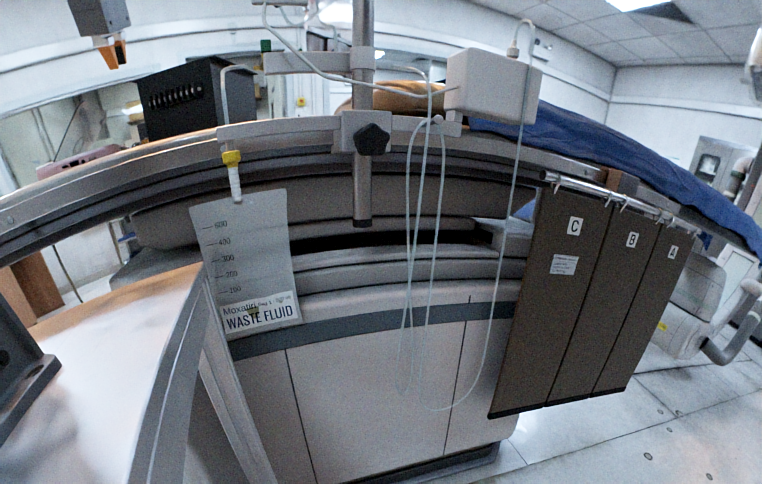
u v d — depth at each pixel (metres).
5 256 0.224
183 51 1.320
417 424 0.726
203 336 0.273
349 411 0.626
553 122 0.353
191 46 1.317
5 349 0.117
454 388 0.684
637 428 1.151
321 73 0.191
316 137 0.280
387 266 0.471
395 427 0.707
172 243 0.380
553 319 0.558
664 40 1.381
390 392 0.629
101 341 0.181
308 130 0.244
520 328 0.550
